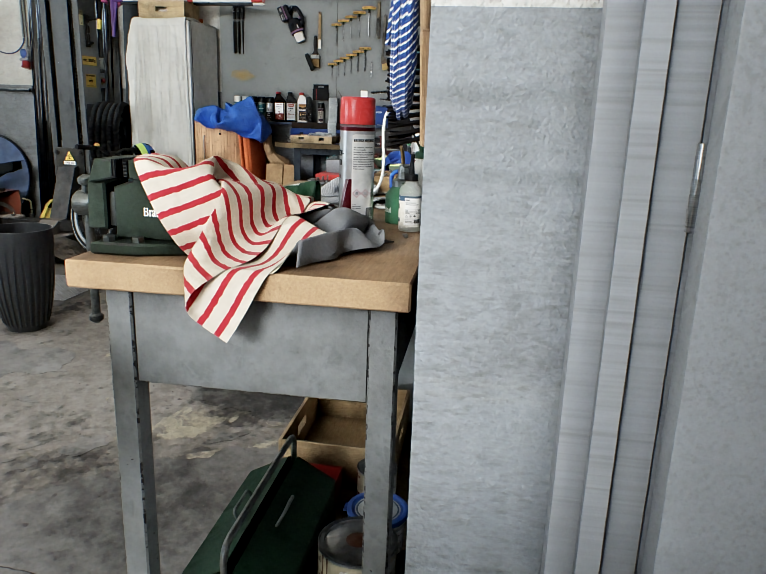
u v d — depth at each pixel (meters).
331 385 0.955
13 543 1.727
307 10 5.407
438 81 0.747
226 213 0.953
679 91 0.658
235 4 5.212
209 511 1.891
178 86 5.134
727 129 0.619
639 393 0.741
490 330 0.810
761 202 0.632
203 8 5.558
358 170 1.192
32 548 1.710
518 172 0.758
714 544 0.727
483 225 0.780
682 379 0.689
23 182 6.065
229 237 0.959
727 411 0.688
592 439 0.750
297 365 0.955
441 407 0.845
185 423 2.411
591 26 0.709
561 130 0.740
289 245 0.951
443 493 0.876
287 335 0.946
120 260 0.936
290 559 1.251
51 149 5.960
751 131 0.617
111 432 2.326
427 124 0.760
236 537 1.254
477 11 0.723
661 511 0.728
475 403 0.837
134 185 0.972
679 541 0.731
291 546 1.282
